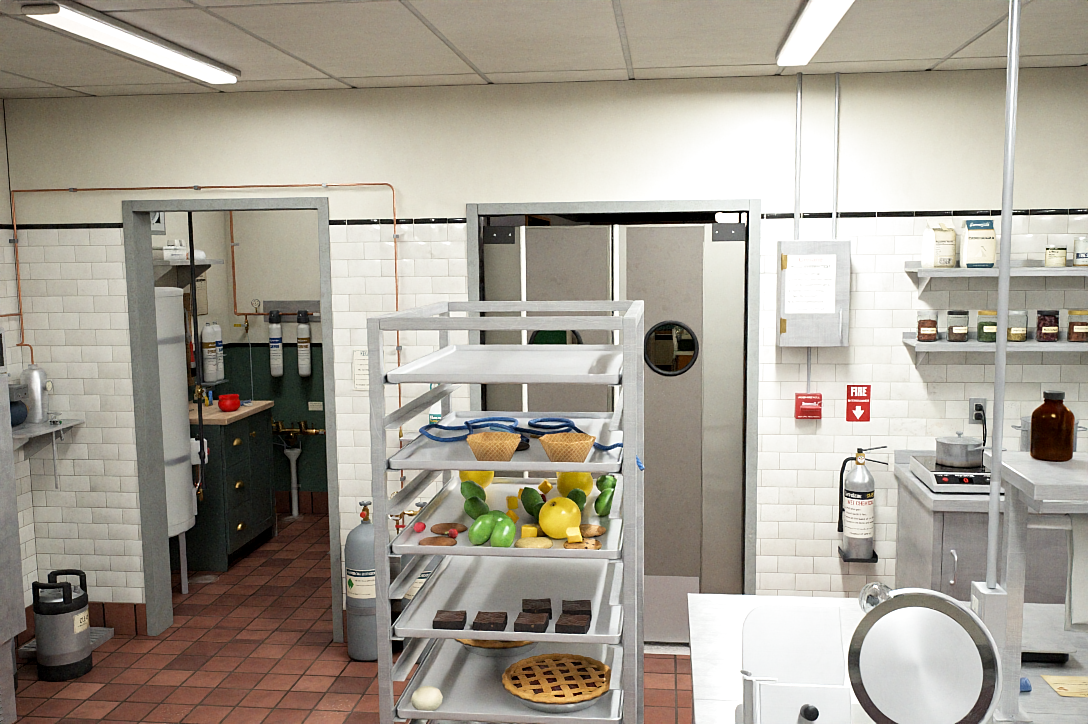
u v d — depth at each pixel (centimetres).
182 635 484.9
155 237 599.9
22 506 476.8
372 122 444.0
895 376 430.3
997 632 195.5
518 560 250.9
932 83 415.0
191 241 513.6
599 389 453.8
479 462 195.9
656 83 427.9
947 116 415.9
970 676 169.8
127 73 400.8
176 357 511.4
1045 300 419.6
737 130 426.3
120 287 466.4
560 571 241.9
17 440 439.9
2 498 352.7
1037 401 424.8
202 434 525.7
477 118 438.4
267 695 417.8
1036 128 412.4
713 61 388.7
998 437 193.5
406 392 456.4
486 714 201.9
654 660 449.3
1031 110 411.8
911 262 423.5
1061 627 244.5
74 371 474.0
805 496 440.8
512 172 439.4
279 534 658.4
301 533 660.9
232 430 583.2
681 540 457.5
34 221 467.8
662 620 462.8
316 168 449.4
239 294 698.8
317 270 690.3
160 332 500.9
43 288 470.9
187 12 301.5
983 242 403.9
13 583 358.8
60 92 445.3
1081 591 194.5
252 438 611.4
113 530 481.3
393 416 203.5
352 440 462.0
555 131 435.2
